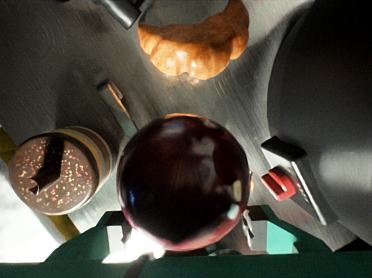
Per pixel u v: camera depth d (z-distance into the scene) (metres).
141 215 0.092
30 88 0.257
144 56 0.258
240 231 0.299
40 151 0.194
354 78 0.126
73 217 0.284
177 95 0.267
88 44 0.253
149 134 0.102
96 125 0.267
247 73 0.268
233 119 0.275
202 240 0.094
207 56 0.207
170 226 0.089
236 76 0.267
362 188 0.132
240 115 0.275
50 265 0.073
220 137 0.101
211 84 0.267
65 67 0.256
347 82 0.131
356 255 0.070
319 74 0.156
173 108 0.269
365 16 0.126
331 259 0.069
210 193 0.088
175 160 0.089
